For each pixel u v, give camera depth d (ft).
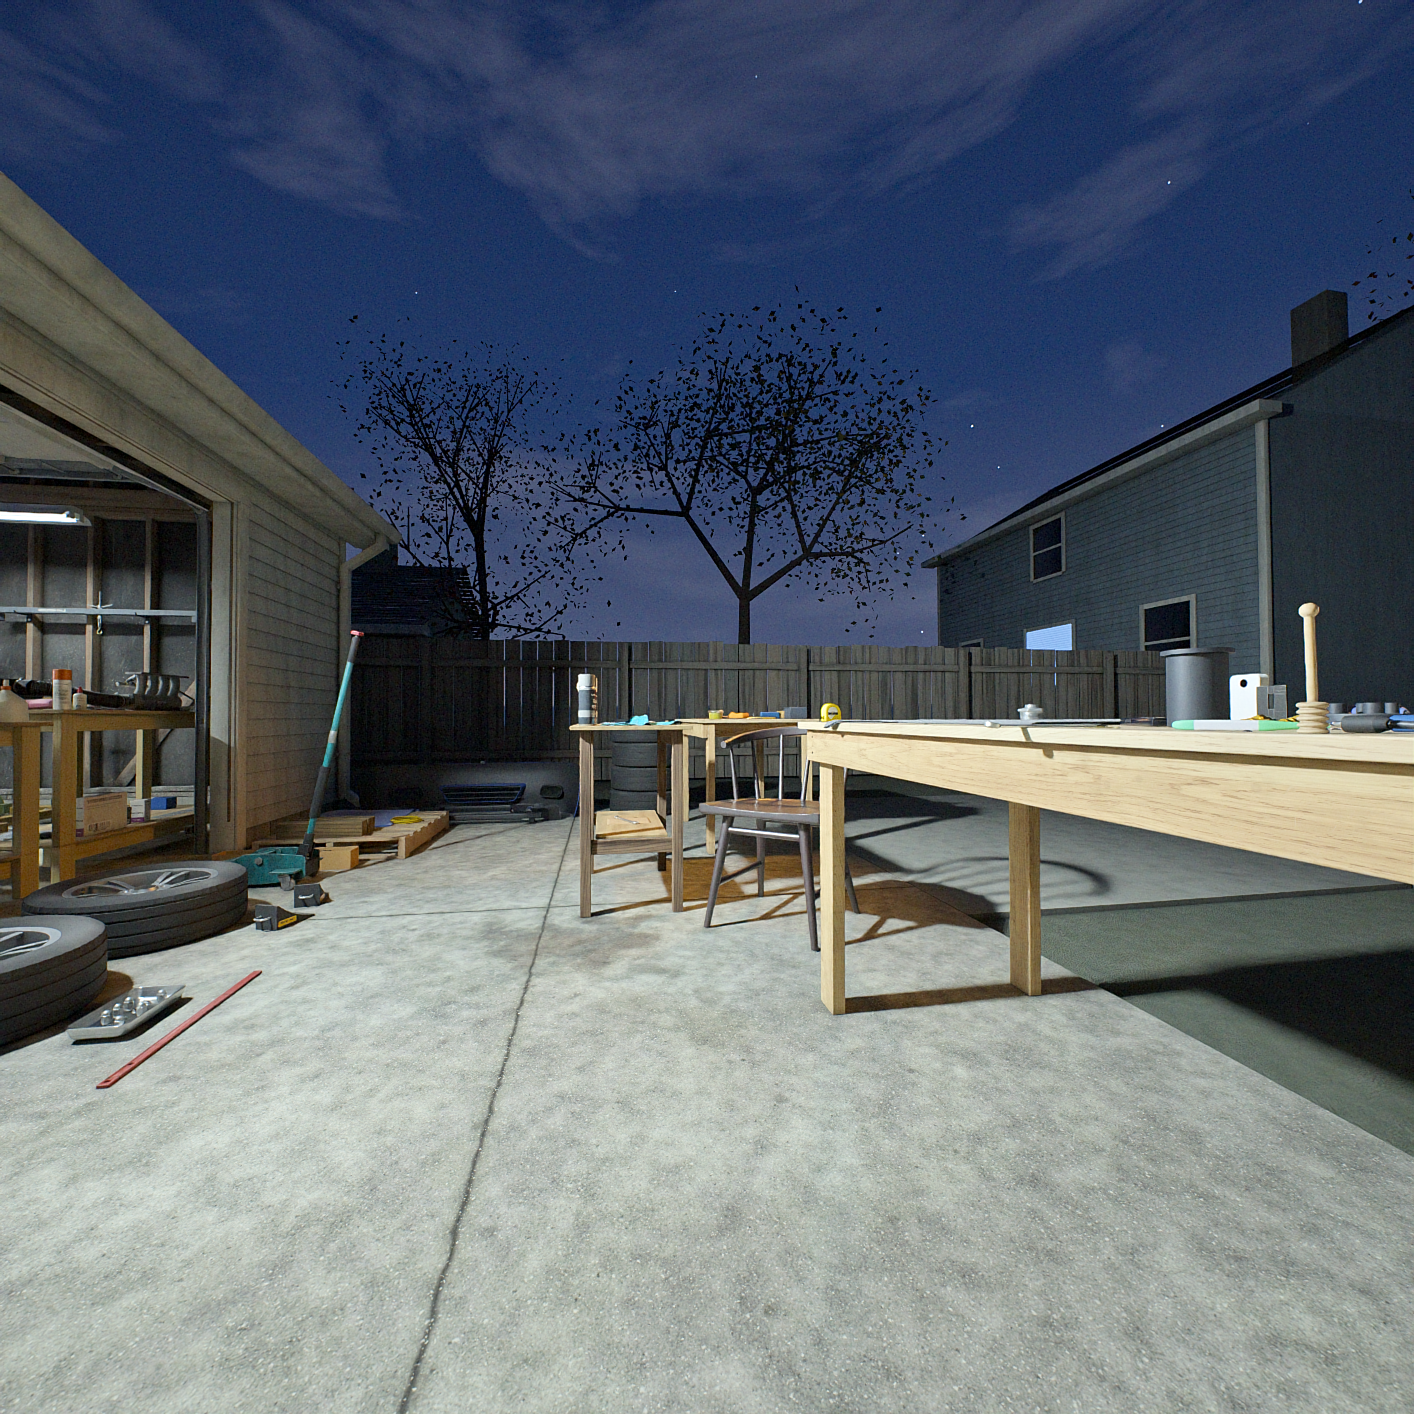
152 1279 2.798
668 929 7.506
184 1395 2.311
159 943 6.767
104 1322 2.591
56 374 7.795
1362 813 1.494
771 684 26.634
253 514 12.376
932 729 3.357
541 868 10.554
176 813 12.565
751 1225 3.116
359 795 15.130
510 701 24.708
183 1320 2.606
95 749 15.370
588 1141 3.744
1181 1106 4.041
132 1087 4.273
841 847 5.363
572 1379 2.381
